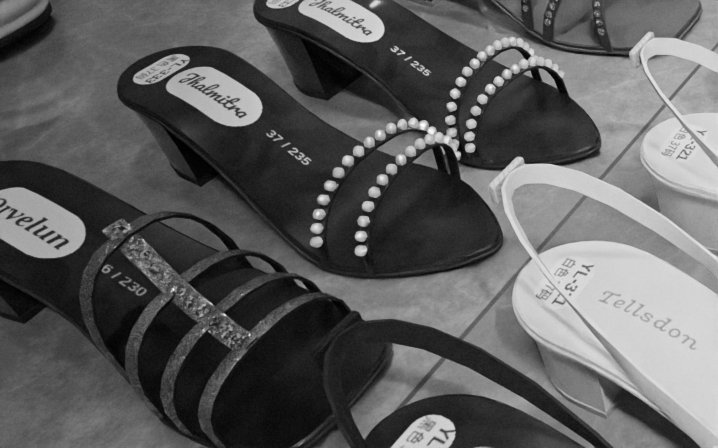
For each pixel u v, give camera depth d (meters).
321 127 0.522
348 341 0.301
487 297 0.452
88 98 0.619
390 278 0.467
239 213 0.515
